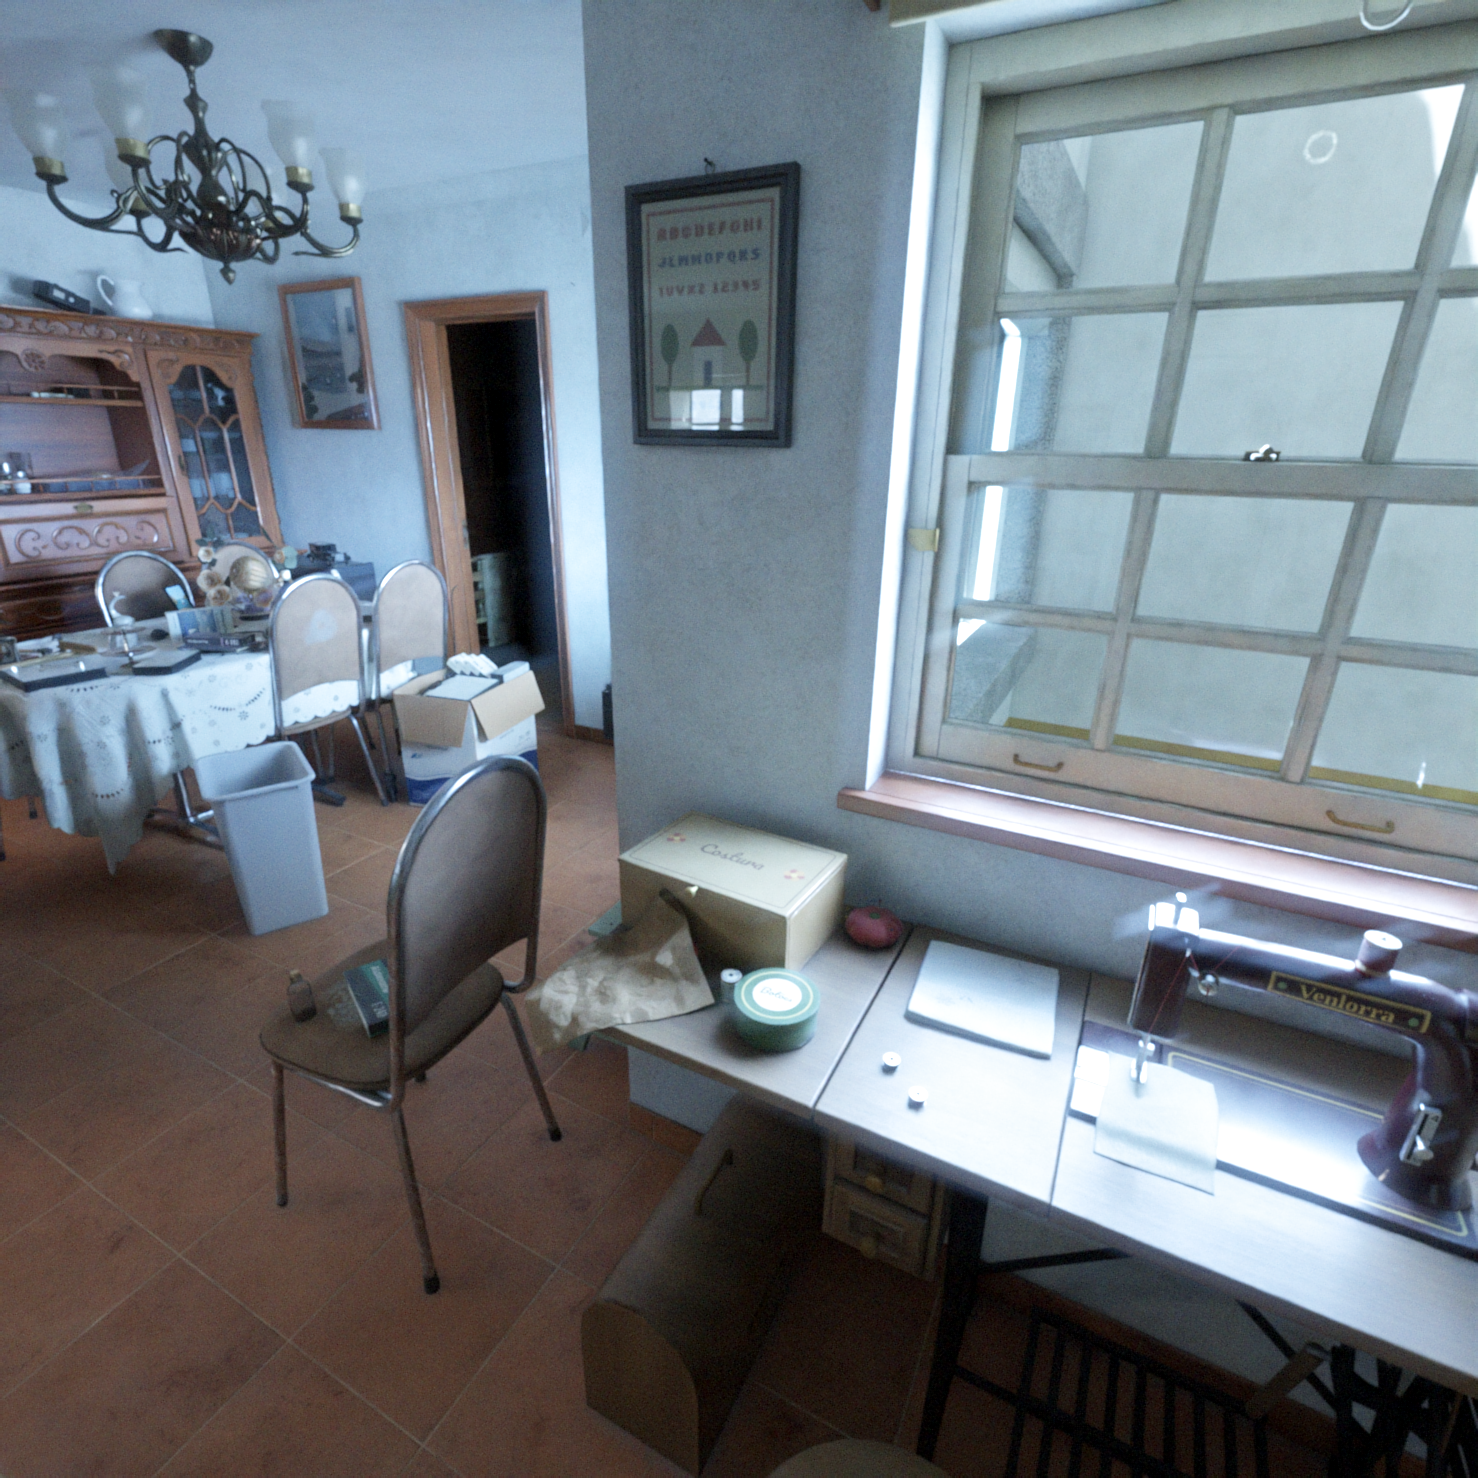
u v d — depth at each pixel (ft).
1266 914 3.516
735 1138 4.820
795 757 4.393
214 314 14.724
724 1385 4.157
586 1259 5.125
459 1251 5.164
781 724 4.369
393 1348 4.615
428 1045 4.800
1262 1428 3.902
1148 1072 3.246
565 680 13.441
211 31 7.174
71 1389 4.396
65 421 13.022
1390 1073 3.298
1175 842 3.749
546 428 12.061
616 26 3.624
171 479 13.478
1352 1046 3.443
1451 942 3.139
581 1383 4.459
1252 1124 3.010
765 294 3.654
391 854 9.956
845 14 3.197
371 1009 4.901
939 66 3.290
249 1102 6.277
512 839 4.641
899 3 2.956
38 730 7.996
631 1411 4.152
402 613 10.690
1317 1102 3.115
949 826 3.985
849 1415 4.331
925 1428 3.697
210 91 8.465
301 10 6.789
